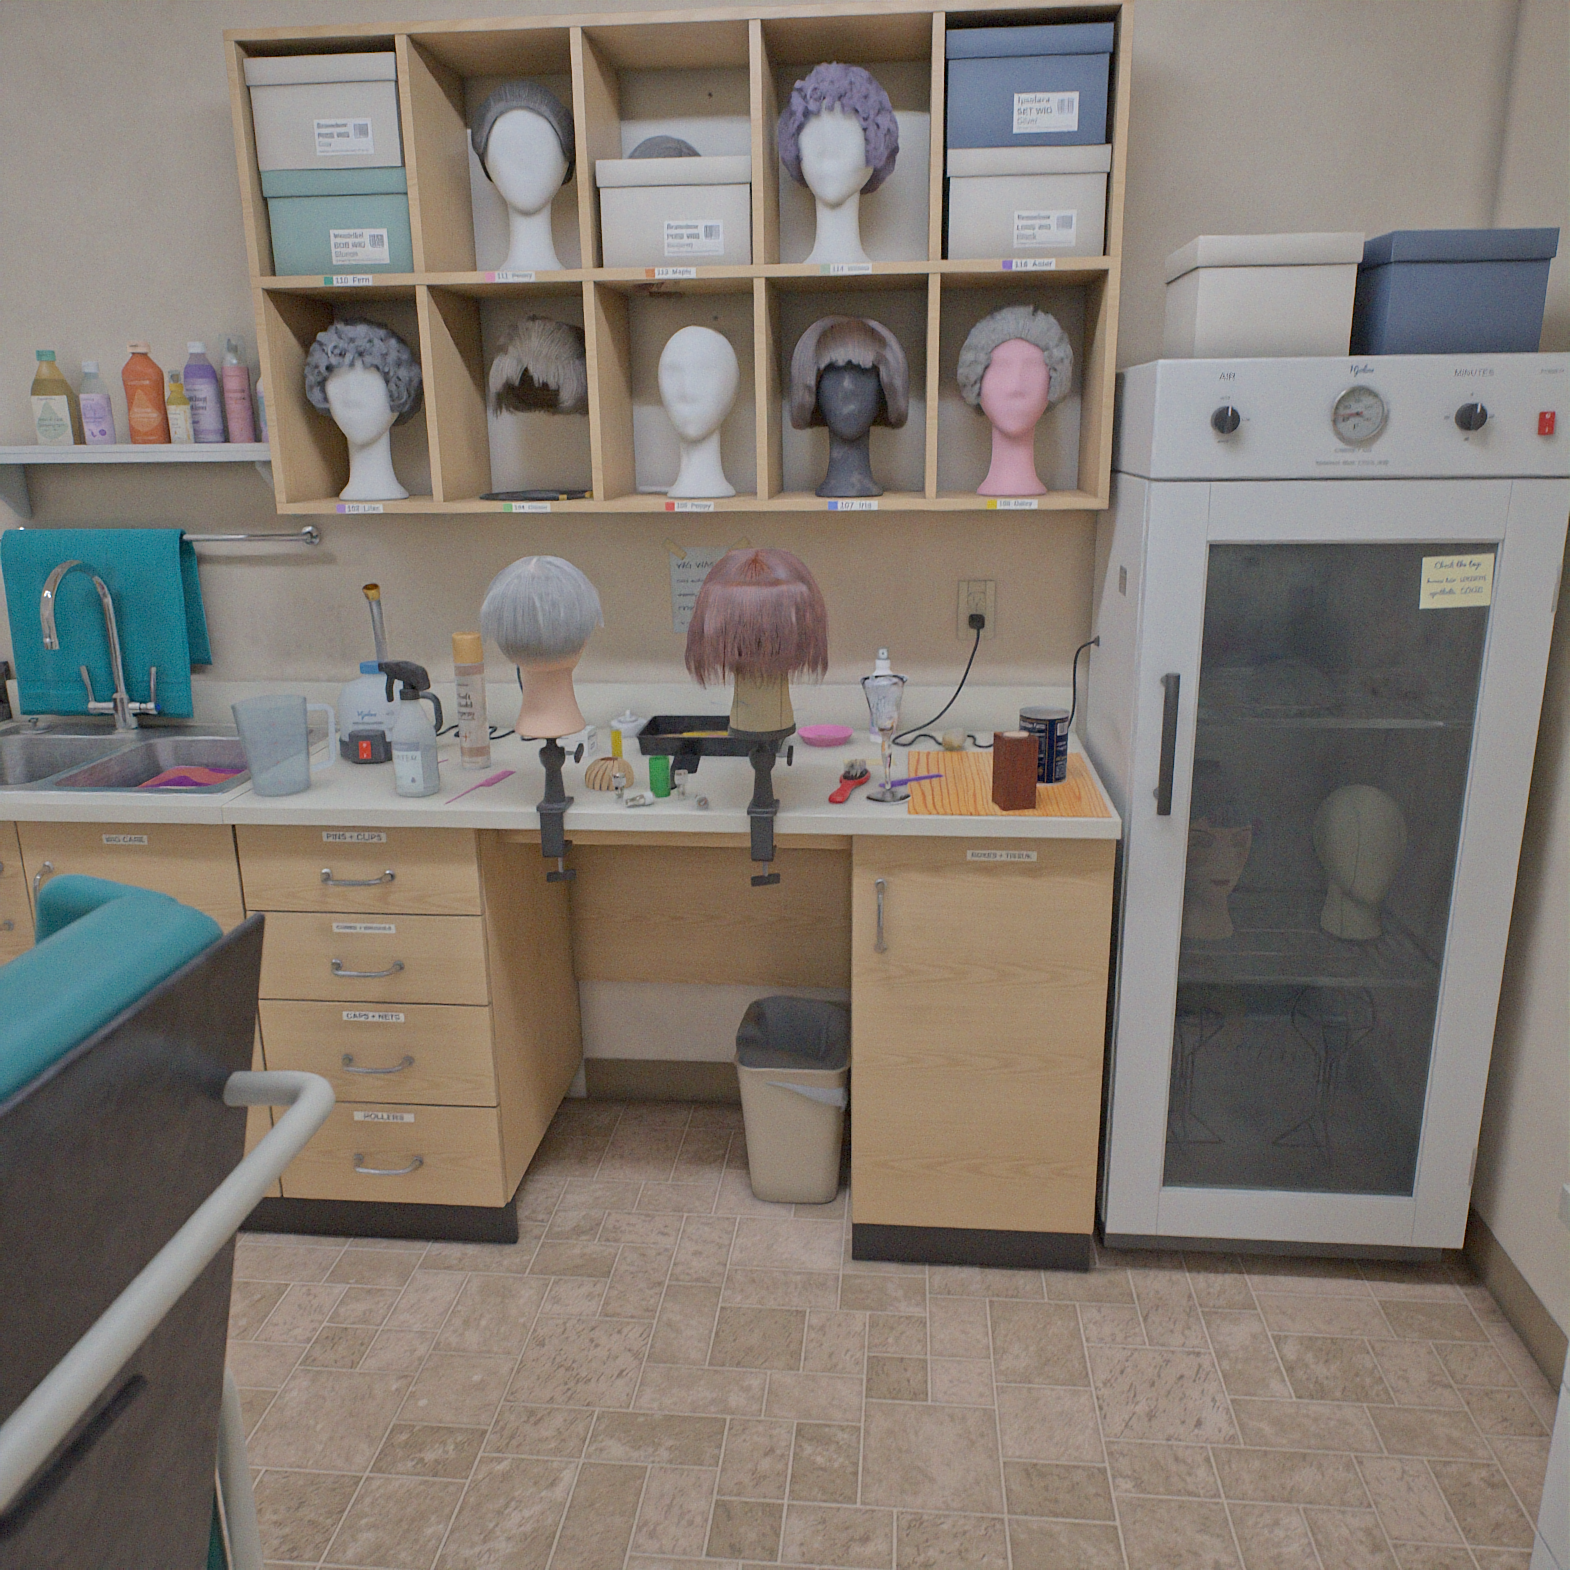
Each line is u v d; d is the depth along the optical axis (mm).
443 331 2257
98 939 843
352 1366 2067
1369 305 1905
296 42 2110
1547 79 2064
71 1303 785
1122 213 2040
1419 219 2265
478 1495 1815
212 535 2560
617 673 2617
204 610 2663
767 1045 2690
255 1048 2268
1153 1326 2135
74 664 2640
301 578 2626
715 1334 2129
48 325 2538
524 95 2130
